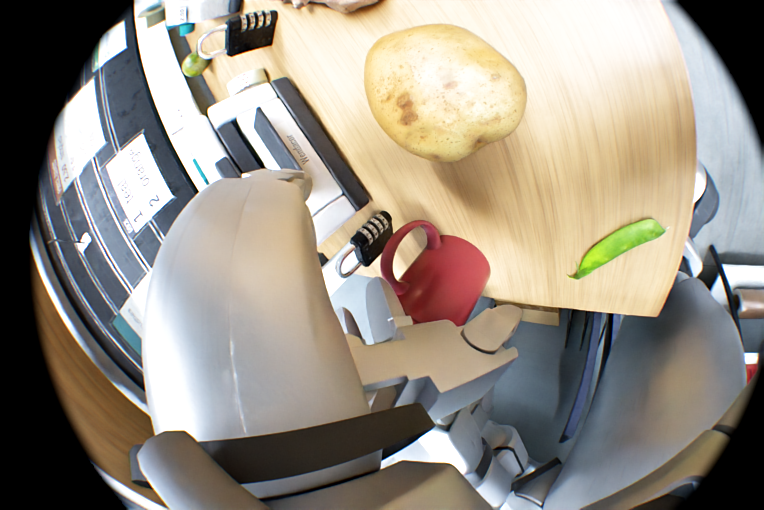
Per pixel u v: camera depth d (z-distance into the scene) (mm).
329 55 128
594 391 551
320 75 150
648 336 117
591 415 134
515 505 116
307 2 78
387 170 200
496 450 132
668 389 59
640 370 104
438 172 167
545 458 495
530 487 125
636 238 87
